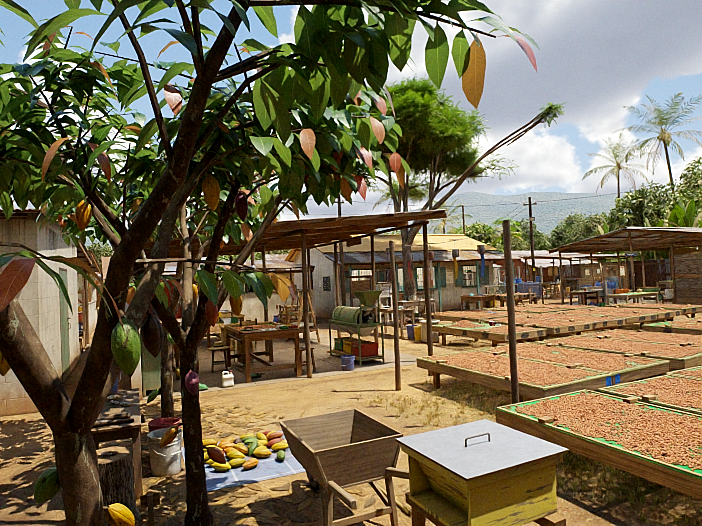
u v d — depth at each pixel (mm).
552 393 5185
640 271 27804
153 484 4041
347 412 3840
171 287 14077
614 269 28708
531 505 2046
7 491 3919
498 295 18541
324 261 20698
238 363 9993
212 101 1984
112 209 3605
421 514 2334
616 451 3223
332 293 19967
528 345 8068
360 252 20364
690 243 20642
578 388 5358
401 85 18560
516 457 2044
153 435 4394
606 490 3531
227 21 1075
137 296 1904
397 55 1554
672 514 3100
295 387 7613
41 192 2891
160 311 3068
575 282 22487
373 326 9568
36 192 2626
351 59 1497
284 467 4329
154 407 6663
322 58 1557
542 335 9837
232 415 6132
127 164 2448
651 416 3850
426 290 9404
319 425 3715
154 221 1401
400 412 5929
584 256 25977
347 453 3031
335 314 10466
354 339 10297
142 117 3679
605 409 4124
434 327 11571
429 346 9347
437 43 1515
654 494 3404
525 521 2028
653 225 33686
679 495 3353
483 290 23007
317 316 21650
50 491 1648
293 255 24155
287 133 1614
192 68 2407
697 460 2917
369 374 8381
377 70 1631
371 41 1597
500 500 1976
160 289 2239
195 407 3288
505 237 4958
